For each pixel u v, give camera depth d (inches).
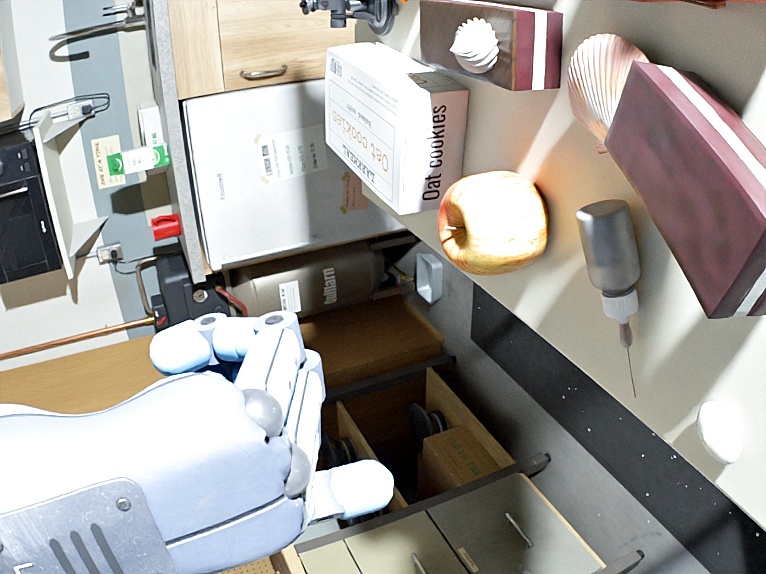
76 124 78.27
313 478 6.34
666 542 51.56
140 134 82.92
